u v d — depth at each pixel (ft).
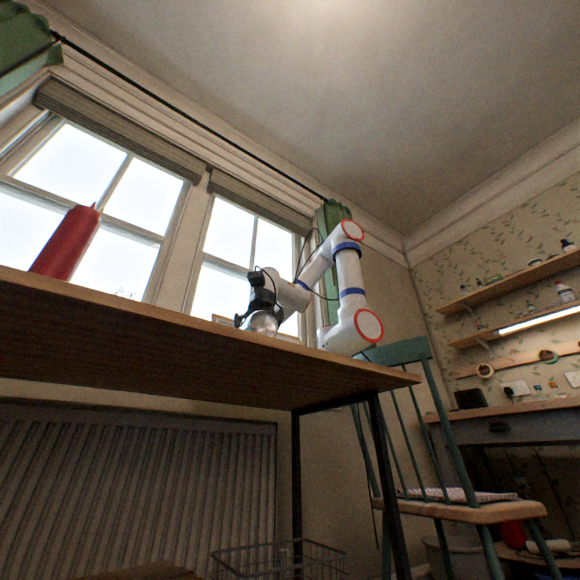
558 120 6.427
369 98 6.004
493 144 6.873
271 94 5.936
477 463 5.714
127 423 2.718
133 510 2.466
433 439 5.319
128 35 5.138
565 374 5.383
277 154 7.087
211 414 3.508
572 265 5.775
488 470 5.576
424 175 7.595
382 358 3.160
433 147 6.928
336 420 4.596
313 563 2.013
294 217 6.957
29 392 2.652
